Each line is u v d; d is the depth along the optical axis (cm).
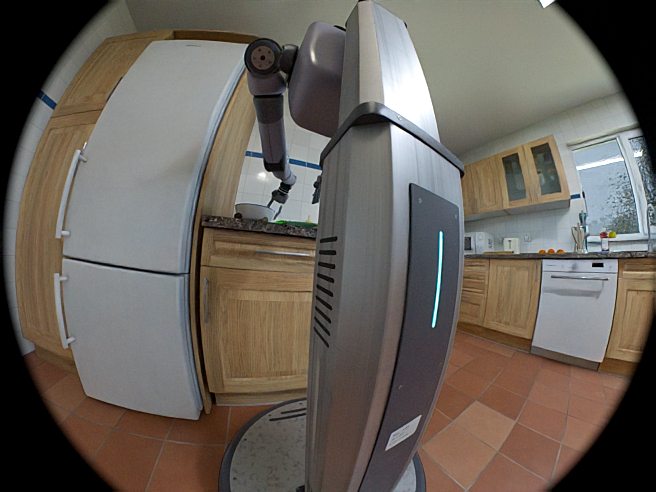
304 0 54.4
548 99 68.3
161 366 37.4
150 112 37.1
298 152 127.4
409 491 14.7
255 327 58.6
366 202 11.4
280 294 63.5
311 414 14.4
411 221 11.3
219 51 45.8
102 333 28.4
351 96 16.1
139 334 35.5
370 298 10.7
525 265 98.5
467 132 163.6
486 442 31.1
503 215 152.7
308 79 24.0
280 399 65.2
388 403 10.2
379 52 14.1
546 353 68.6
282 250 64.4
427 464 30.6
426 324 11.8
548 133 90.9
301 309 65.8
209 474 21.5
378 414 10.0
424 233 11.8
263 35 79.3
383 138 11.4
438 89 118.0
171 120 41.2
